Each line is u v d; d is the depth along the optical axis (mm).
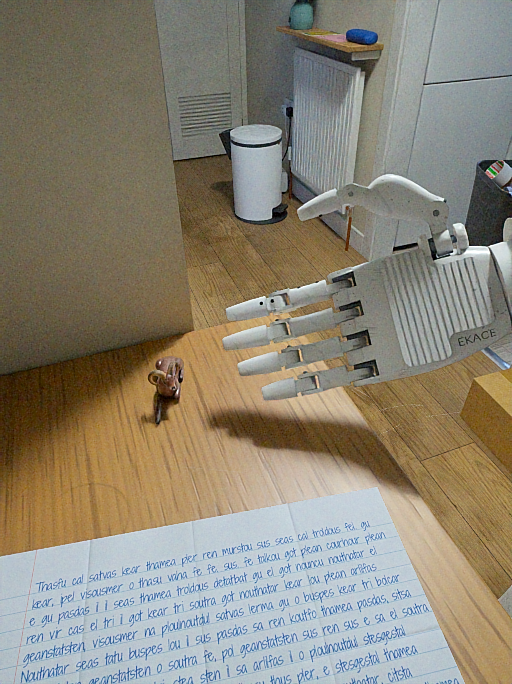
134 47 295
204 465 321
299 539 279
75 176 328
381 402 1526
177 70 2984
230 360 404
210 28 2914
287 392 322
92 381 385
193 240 2401
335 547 275
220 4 2859
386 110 1833
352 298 313
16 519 292
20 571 266
